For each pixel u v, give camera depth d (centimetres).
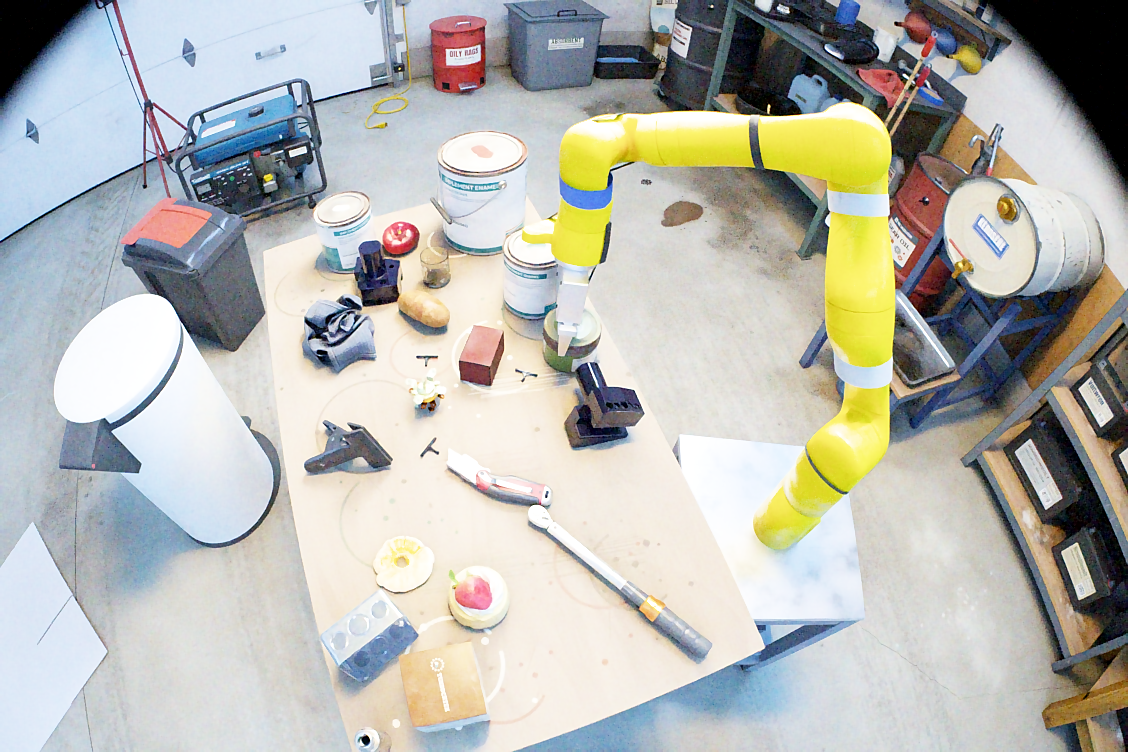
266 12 202.7
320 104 266.8
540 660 73.5
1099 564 125.9
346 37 236.6
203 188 189.3
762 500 103.0
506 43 275.5
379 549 79.0
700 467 105.4
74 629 137.5
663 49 284.2
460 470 83.2
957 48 134.7
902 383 148.8
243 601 147.5
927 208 159.2
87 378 95.5
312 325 93.1
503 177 89.2
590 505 83.2
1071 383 129.2
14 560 144.9
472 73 260.7
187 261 142.8
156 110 222.5
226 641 142.2
